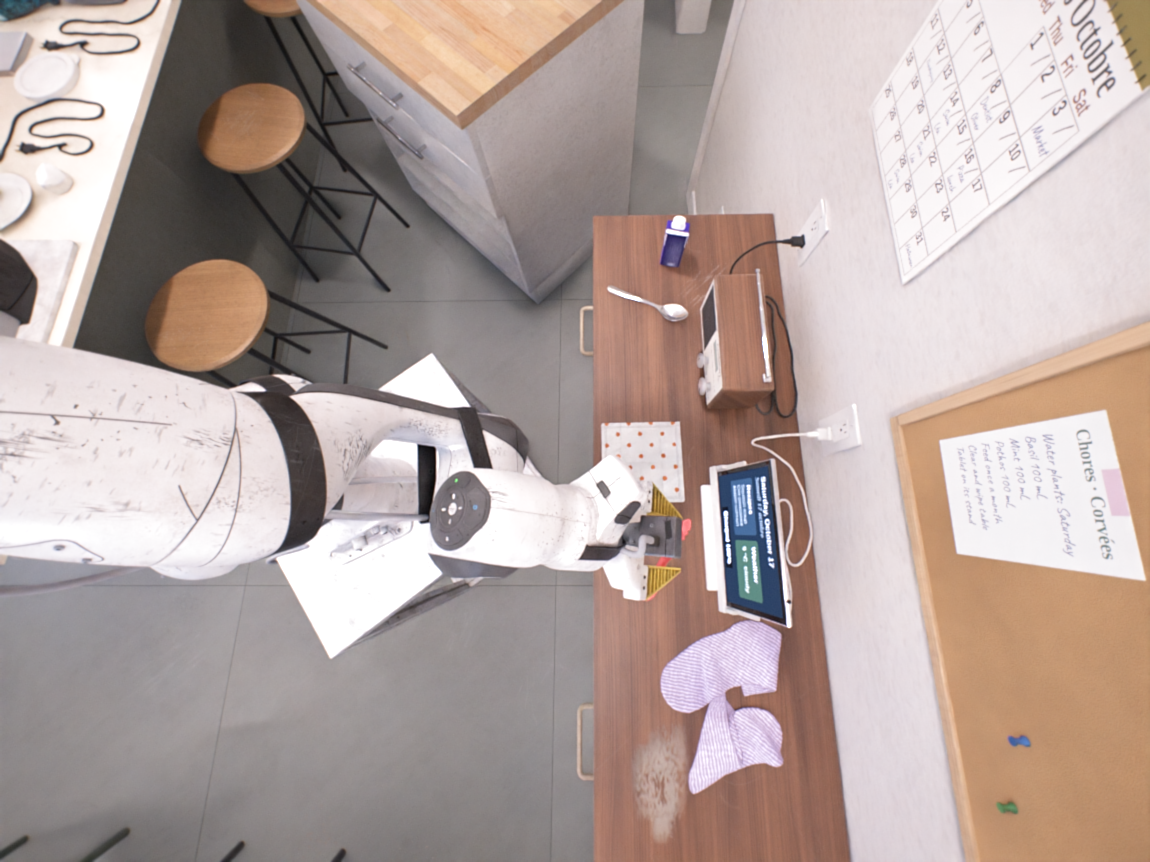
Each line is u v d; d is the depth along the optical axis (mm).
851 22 699
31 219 928
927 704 544
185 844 1423
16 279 232
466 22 1029
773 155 1019
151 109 1311
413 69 997
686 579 819
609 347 937
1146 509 313
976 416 455
